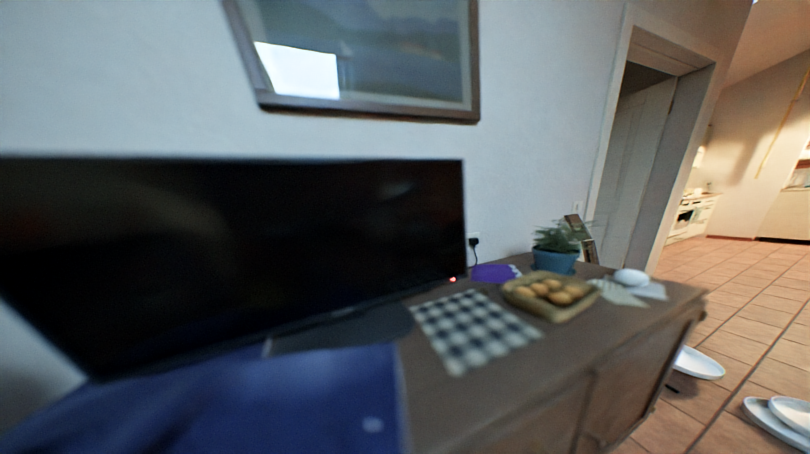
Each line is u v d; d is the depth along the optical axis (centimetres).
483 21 51.3
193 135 37.3
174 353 28.7
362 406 24.7
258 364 31.0
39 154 19.5
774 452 58.7
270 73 38.1
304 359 31.6
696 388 78.3
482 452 21.4
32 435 23.5
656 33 75.6
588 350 30.4
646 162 125.2
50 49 29.2
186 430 23.4
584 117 75.5
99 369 25.6
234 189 26.5
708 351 94.4
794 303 122.4
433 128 54.5
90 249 22.5
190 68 34.8
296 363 30.9
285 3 36.1
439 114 51.8
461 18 48.0
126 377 27.1
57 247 21.5
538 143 70.5
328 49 40.3
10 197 19.4
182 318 27.9
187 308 27.9
